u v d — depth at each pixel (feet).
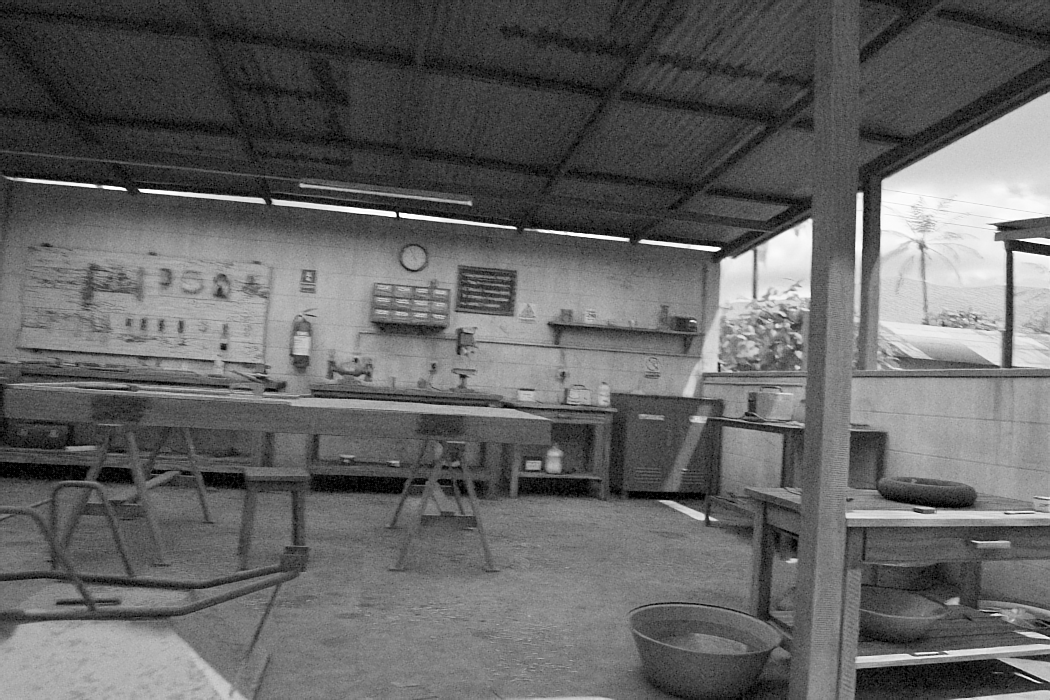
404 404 15.090
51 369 16.793
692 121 15.221
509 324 21.642
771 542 8.620
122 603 6.602
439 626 9.028
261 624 6.545
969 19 11.093
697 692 7.159
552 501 19.543
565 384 21.942
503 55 13.104
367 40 12.818
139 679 5.989
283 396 13.495
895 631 7.589
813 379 6.940
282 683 7.005
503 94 14.534
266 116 15.902
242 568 10.880
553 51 12.848
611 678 7.691
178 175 19.286
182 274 19.563
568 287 22.083
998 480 11.658
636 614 8.215
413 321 20.237
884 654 7.316
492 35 12.409
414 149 17.249
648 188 18.647
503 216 21.749
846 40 6.973
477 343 21.411
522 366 21.677
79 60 13.417
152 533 10.744
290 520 14.821
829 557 6.701
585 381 22.082
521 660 8.064
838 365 6.798
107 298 19.115
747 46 12.373
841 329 6.821
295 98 15.045
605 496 20.233
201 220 19.862
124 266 19.241
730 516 18.699
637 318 22.527
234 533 13.278
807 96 13.444
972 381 12.370
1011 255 21.412
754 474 19.396
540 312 21.862
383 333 20.762
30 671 5.783
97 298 19.059
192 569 10.710
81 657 5.935
